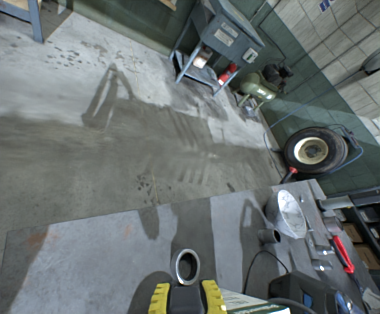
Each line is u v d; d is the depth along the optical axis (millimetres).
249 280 337
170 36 2027
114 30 1828
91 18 1681
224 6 1462
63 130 1051
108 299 203
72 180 955
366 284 654
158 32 1954
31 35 1223
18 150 876
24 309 164
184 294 114
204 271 291
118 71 1578
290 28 2306
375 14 2181
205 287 181
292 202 485
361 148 2106
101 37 1658
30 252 184
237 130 2458
